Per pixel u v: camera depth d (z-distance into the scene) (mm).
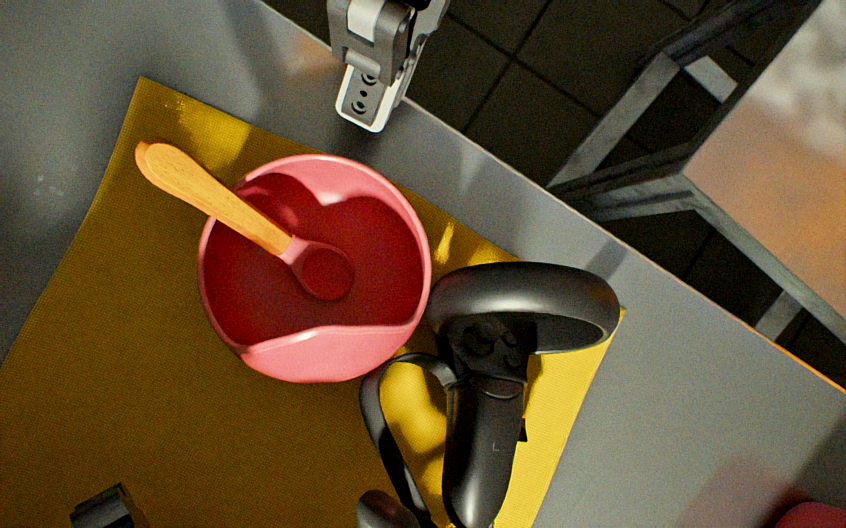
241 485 554
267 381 555
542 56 1478
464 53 1466
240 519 555
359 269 548
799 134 763
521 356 545
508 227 567
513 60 1473
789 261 765
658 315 578
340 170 523
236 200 482
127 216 544
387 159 559
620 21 1489
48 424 542
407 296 536
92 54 541
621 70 1491
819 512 556
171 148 452
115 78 543
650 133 1498
